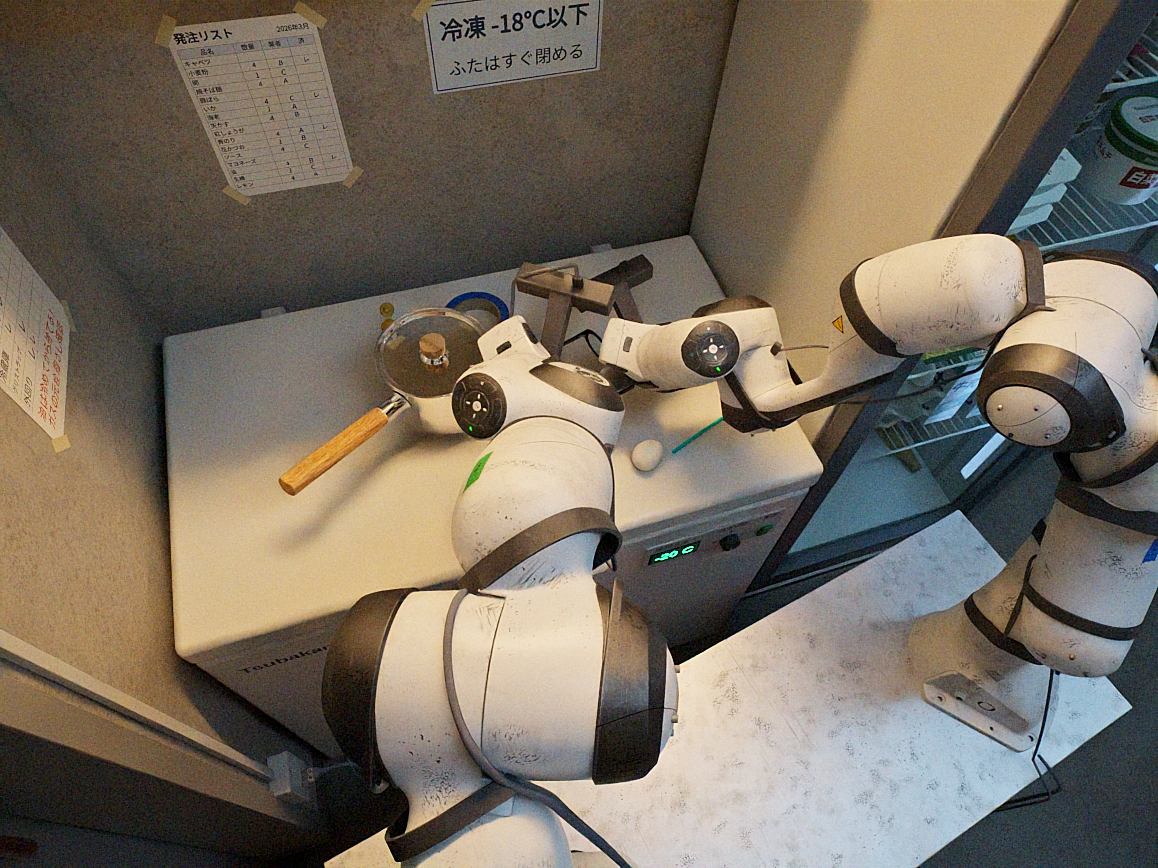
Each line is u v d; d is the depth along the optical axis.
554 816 0.452
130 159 1.027
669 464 1.127
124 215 1.091
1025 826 1.664
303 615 0.971
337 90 1.042
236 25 0.932
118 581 0.885
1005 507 2.112
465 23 1.022
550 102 1.166
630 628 0.438
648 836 0.979
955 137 0.763
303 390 1.160
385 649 0.426
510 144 1.206
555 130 1.212
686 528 1.157
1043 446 0.649
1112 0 0.580
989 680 1.022
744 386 0.951
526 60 1.095
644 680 0.418
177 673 0.987
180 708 0.969
